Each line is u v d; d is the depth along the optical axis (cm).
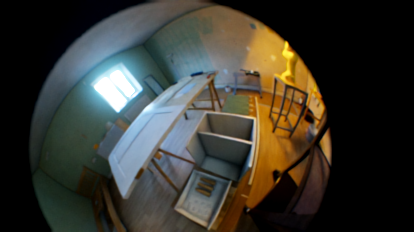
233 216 45.9
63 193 57.1
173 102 76.8
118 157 72.3
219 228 44.8
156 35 88.5
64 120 65.9
